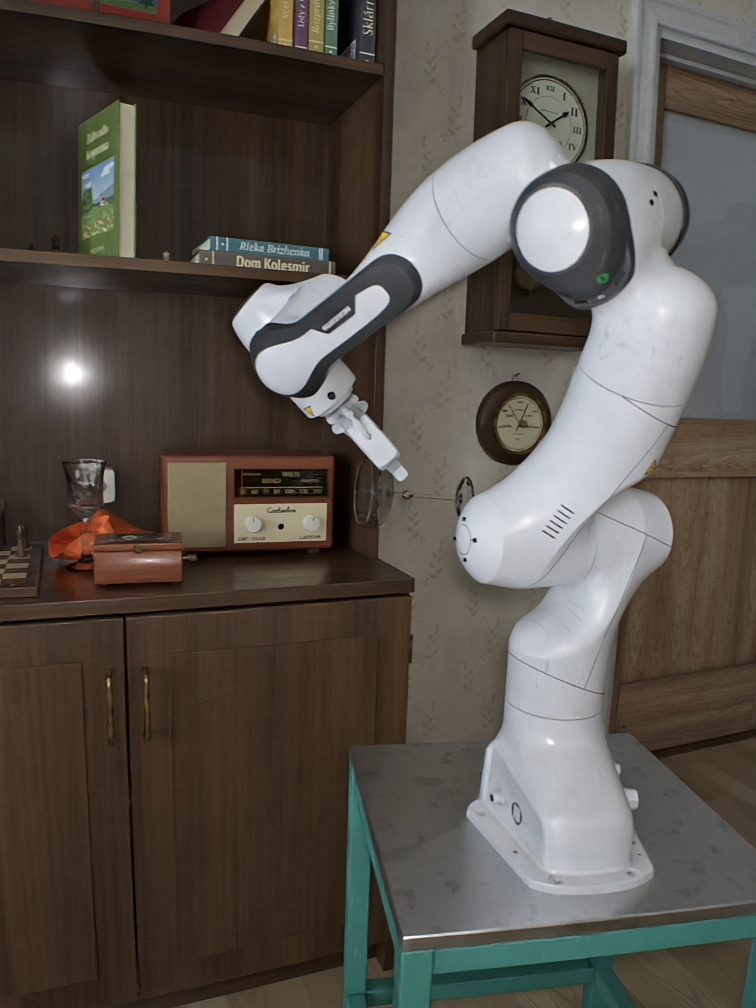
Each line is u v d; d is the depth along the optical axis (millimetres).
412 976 672
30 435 1404
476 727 1901
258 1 1251
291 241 1531
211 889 1191
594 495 730
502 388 1752
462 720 1882
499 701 1915
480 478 1794
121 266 1156
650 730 2261
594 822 752
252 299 970
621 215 603
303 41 1239
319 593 1194
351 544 1468
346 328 825
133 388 1461
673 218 674
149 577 1144
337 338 837
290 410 1585
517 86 1524
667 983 1351
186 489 1312
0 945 1077
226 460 1328
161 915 1169
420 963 671
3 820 1053
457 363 1725
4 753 1040
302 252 1319
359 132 1371
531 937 685
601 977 1105
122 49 1175
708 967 1391
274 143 1488
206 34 1147
